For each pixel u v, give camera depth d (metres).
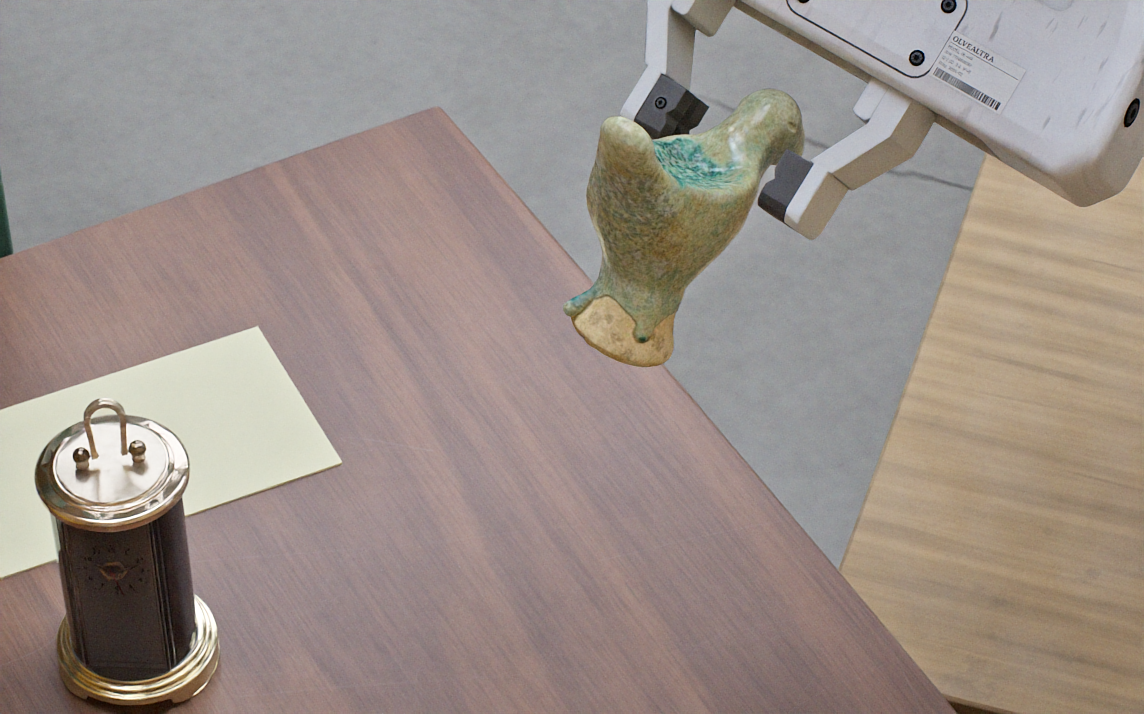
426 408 1.104
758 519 1.049
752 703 0.984
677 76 0.791
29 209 2.454
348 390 1.115
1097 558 1.134
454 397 1.108
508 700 0.994
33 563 1.057
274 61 2.585
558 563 1.040
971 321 1.243
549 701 0.992
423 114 1.238
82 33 2.637
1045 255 1.272
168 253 1.182
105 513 0.938
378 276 1.163
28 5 2.676
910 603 1.125
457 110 2.515
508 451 1.084
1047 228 1.285
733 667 0.997
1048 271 1.264
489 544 1.050
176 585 0.973
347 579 1.042
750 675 0.994
